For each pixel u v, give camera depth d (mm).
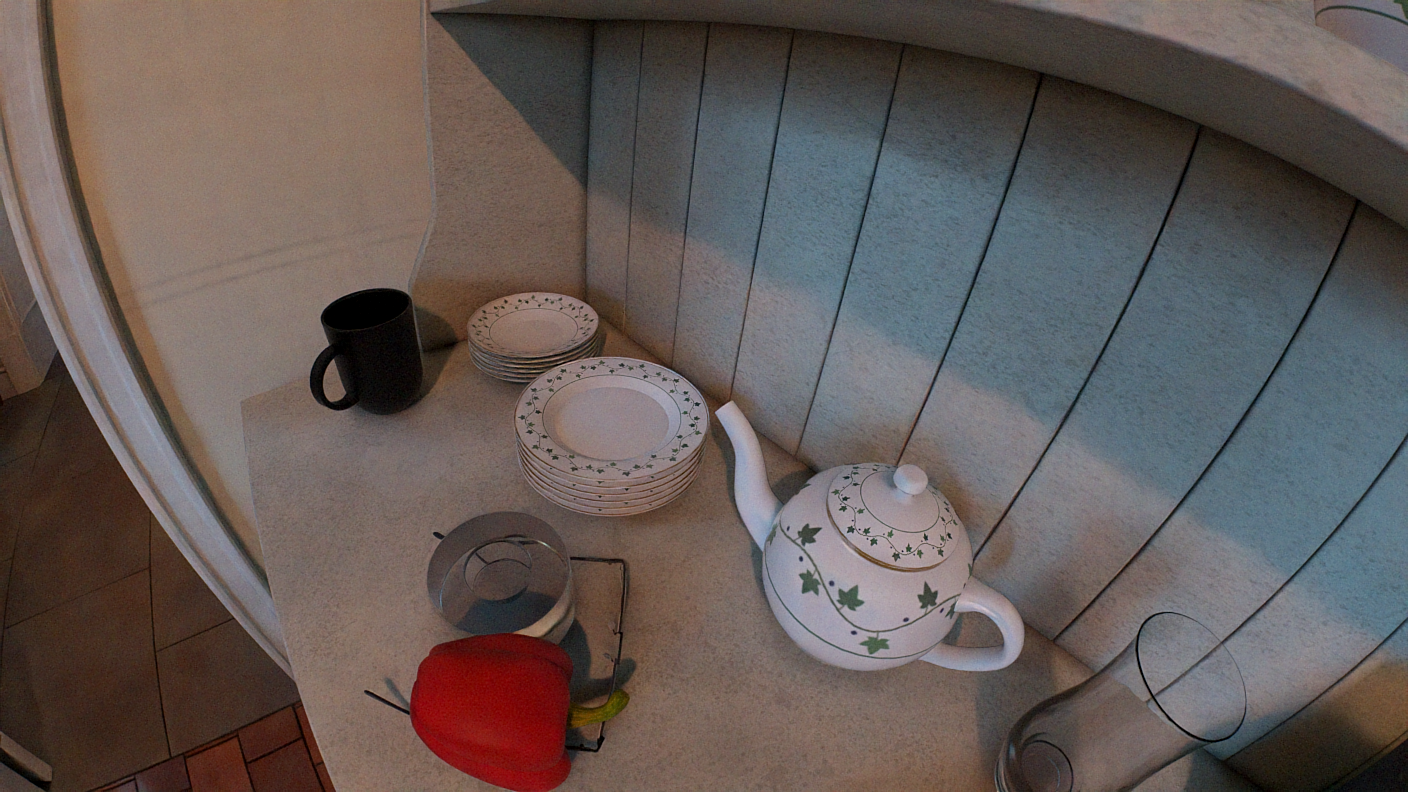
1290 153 134
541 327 568
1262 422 199
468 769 203
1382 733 127
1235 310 199
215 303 417
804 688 301
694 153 459
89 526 1033
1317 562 179
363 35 402
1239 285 194
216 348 435
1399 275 124
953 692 301
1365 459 153
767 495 361
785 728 278
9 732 463
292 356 503
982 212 292
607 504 384
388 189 499
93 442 1293
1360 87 53
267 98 370
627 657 308
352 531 351
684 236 505
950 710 290
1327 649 172
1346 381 158
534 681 222
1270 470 198
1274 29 65
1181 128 193
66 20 199
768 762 260
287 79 374
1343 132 69
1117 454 269
